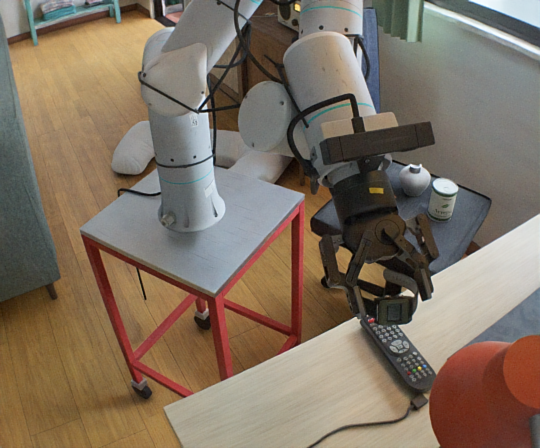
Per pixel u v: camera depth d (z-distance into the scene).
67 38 4.716
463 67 1.783
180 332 1.826
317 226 1.516
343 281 0.594
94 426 1.507
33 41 4.623
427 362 0.790
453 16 1.698
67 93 3.576
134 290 1.996
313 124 0.632
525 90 1.562
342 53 0.644
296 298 1.450
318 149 0.615
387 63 2.165
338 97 0.545
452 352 0.823
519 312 0.849
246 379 0.801
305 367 0.816
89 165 2.749
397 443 0.696
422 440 0.696
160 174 1.098
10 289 1.741
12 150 1.502
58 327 1.839
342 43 0.652
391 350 0.807
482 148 1.841
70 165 2.760
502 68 1.618
